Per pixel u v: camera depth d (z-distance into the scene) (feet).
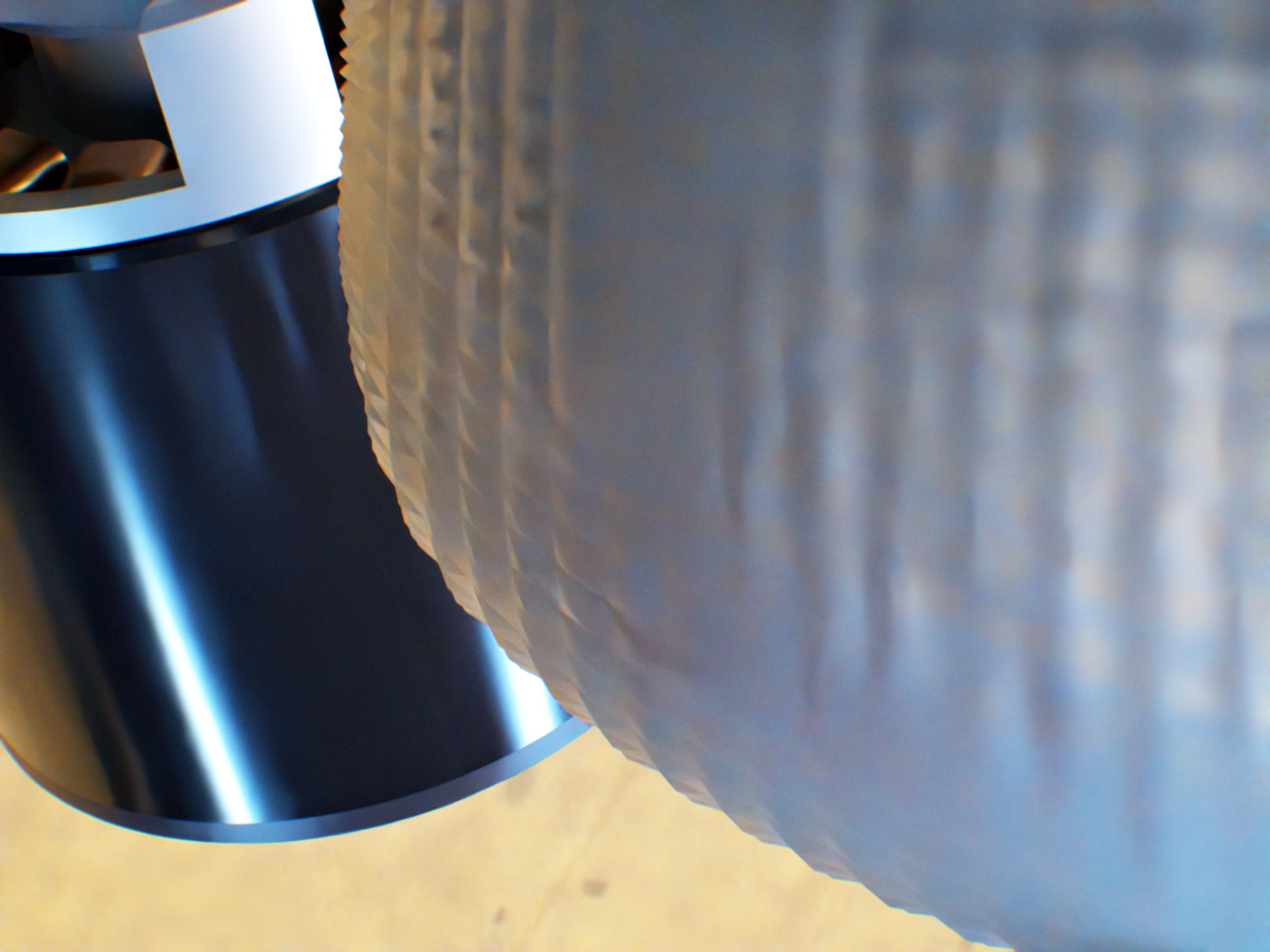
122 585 0.387
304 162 0.357
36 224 0.357
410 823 0.528
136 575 0.386
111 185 0.358
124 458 0.375
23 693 0.412
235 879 0.519
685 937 0.558
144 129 0.388
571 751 0.534
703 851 0.553
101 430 0.373
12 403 0.374
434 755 0.404
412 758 0.403
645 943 0.556
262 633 0.389
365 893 0.530
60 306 0.363
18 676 0.410
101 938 0.514
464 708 0.402
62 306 0.363
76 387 0.370
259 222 0.360
